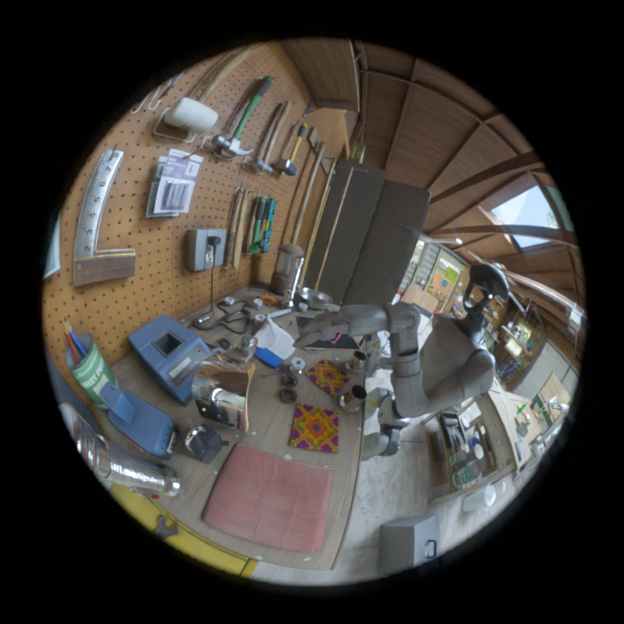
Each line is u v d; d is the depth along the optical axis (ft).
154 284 0.764
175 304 1.041
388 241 3.700
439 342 1.101
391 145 4.202
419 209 2.934
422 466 2.246
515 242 3.534
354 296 4.692
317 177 2.699
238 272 1.861
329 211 3.888
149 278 0.701
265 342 1.257
